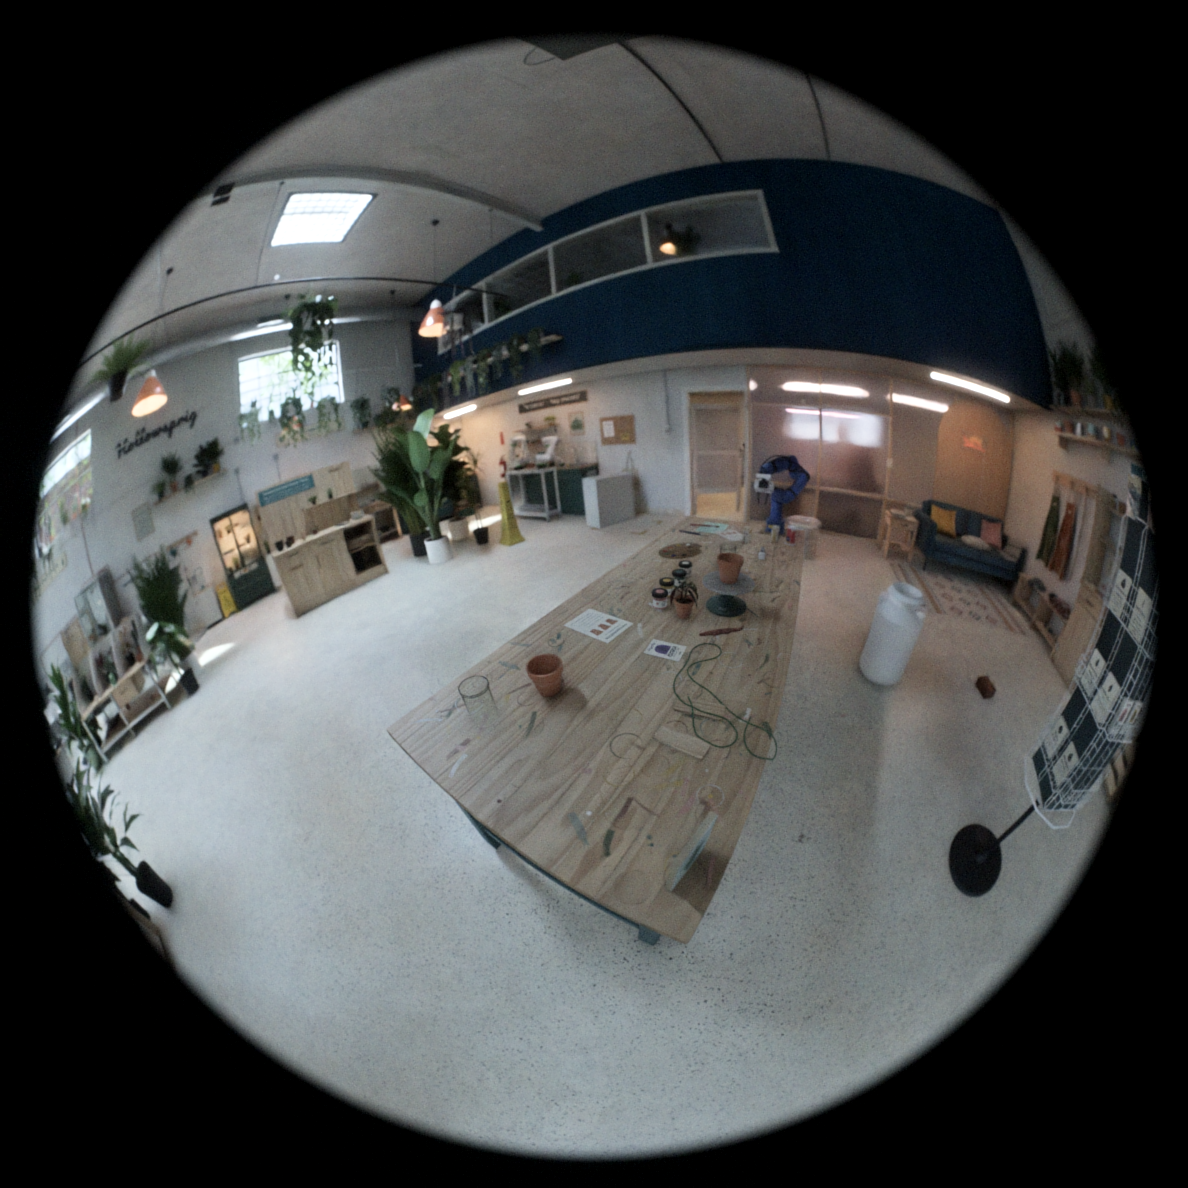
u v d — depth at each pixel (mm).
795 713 1623
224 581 3590
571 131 1167
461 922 818
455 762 716
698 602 1317
